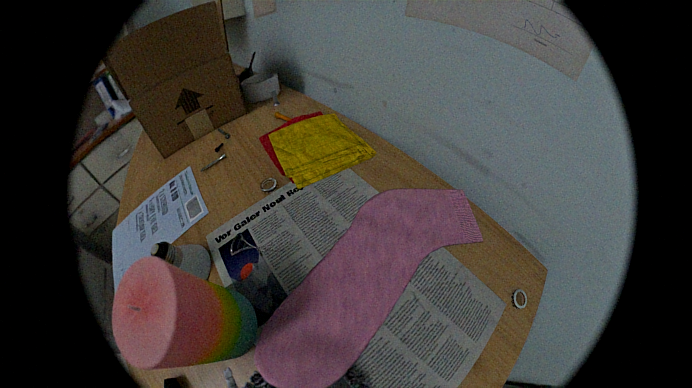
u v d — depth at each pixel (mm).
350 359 114
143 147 308
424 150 278
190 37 178
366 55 252
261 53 527
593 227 107
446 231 199
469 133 204
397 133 303
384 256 180
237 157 270
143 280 60
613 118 59
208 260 163
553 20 62
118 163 516
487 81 151
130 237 163
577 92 81
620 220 74
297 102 392
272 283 160
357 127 326
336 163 259
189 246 155
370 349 128
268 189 222
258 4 362
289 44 380
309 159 256
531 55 99
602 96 61
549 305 185
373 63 253
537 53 93
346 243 188
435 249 185
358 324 140
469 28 129
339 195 229
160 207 201
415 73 214
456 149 232
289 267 171
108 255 511
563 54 74
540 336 213
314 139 285
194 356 59
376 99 295
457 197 230
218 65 251
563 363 160
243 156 272
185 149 290
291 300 149
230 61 263
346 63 293
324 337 128
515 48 108
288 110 367
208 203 213
